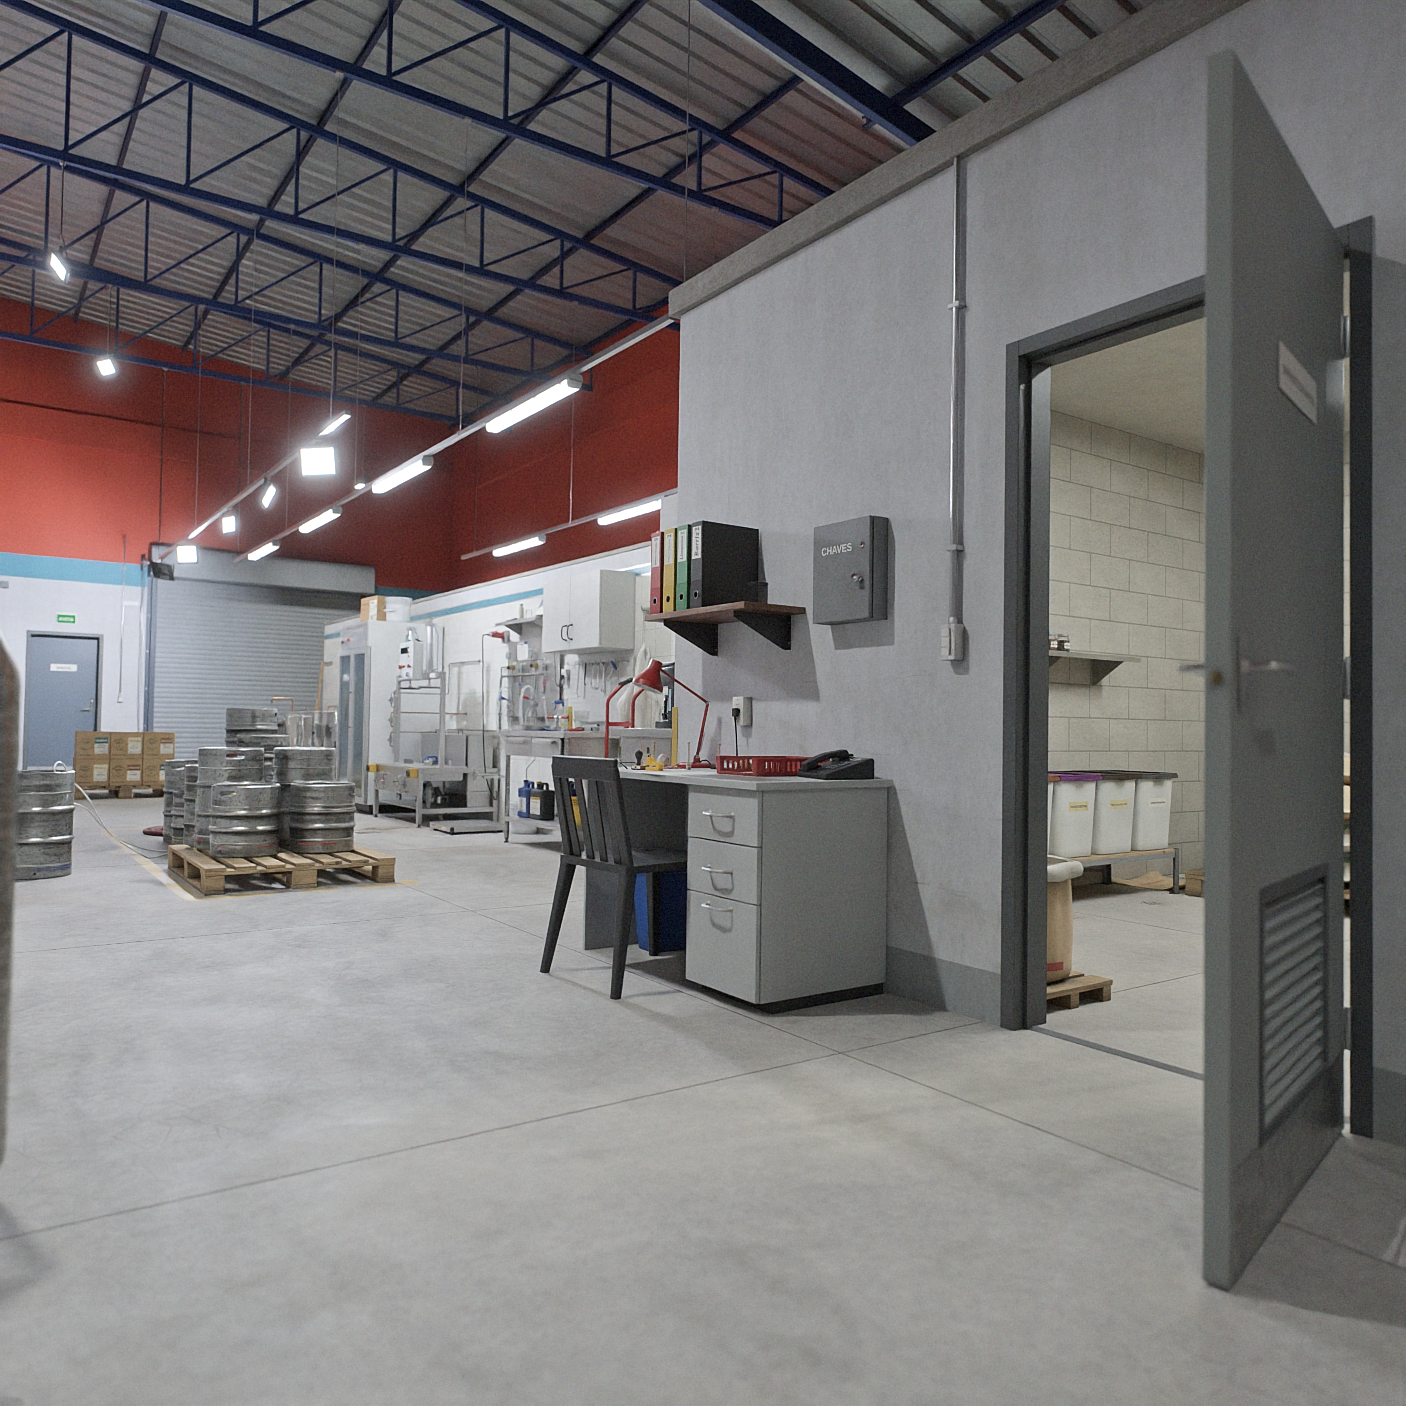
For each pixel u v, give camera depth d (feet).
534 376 45.944
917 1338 5.219
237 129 33.572
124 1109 8.102
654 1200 6.691
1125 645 21.647
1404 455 7.863
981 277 11.218
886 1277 5.795
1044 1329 5.315
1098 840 18.717
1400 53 7.963
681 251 38.493
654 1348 5.101
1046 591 10.980
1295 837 6.885
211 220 38.535
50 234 41.903
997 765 10.863
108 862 21.848
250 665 54.414
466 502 59.302
